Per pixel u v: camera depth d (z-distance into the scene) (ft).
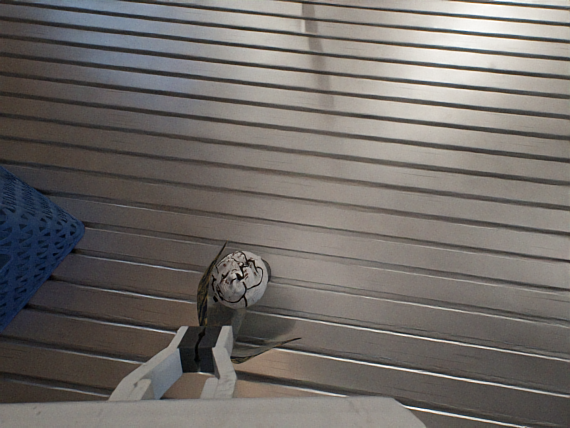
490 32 1.361
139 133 1.251
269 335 0.970
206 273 0.934
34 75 1.308
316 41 1.355
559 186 1.124
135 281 1.028
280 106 1.263
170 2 1.440
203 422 0.248
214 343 0.386
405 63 1.335
